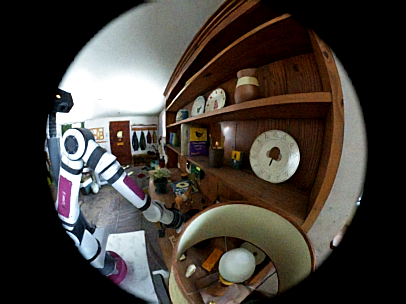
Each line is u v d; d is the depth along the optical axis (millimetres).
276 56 227
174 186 946
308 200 180
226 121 552
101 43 253
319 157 198
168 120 1348
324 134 170
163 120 2997
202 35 331
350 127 110
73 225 80
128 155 3756
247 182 322
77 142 100
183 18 300
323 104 99
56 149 100
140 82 1108
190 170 1081
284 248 108
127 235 355
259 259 275
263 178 344
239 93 285
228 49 250
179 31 413
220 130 606
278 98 167
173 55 690
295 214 150
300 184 252
